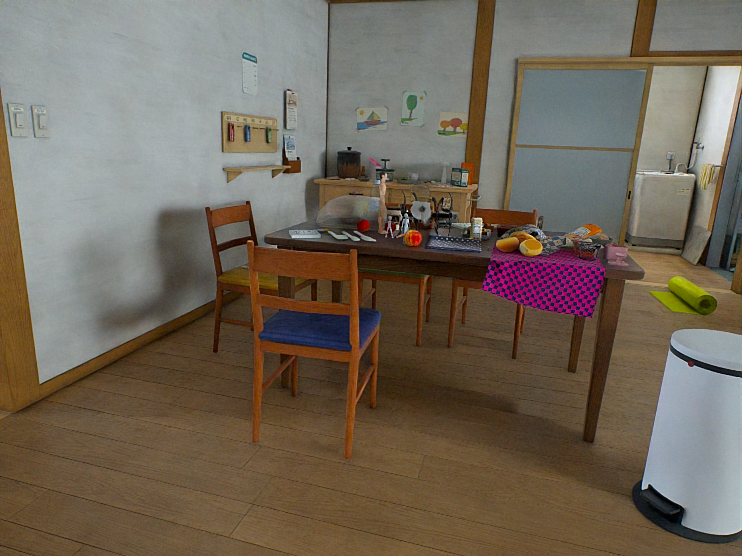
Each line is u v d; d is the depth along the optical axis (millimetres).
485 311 3784
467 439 2102
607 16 4370
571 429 2211
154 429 2082
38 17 2082
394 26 4865
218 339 2805
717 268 5619
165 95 2866
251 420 2179
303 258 1740
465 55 4751
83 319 2473
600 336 1997
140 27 2628
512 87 4703
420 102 4958
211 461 1890
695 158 6235
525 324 3535
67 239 2334
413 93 4958
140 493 1705
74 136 2311
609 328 1979
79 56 2291
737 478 1551
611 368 2863
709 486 1572
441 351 3004
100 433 2038
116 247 2631
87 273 2467
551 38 4525
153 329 2976
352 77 5085
